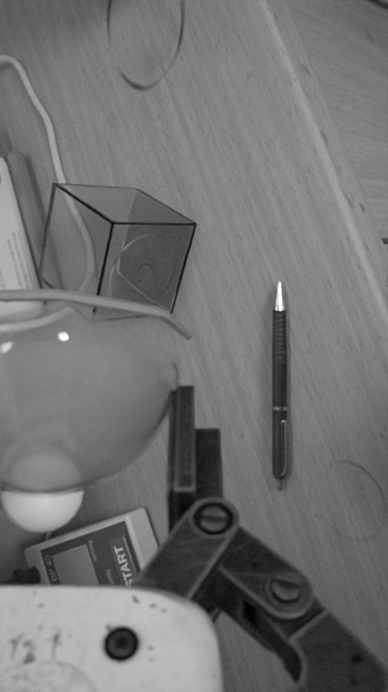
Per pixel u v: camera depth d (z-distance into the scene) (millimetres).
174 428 154
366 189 403
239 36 383
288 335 386
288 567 129
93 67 499
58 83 540
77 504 179
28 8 561
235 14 383
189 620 107
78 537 525
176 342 467
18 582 534
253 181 390
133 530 506
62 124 544
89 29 496
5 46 601
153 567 123
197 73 414
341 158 361
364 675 113
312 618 124
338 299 355
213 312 433
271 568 129
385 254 356
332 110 410
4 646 101
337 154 359
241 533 137
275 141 373
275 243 384
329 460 375
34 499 167
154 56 443
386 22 543
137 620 107
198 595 122
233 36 386
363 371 349
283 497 408
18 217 564
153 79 447
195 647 103
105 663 99
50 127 549
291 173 368
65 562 529
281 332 380
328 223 353
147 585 119
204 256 433
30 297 154
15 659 99
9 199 562
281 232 379
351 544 371
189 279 447
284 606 121
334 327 360
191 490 137
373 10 532
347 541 373
